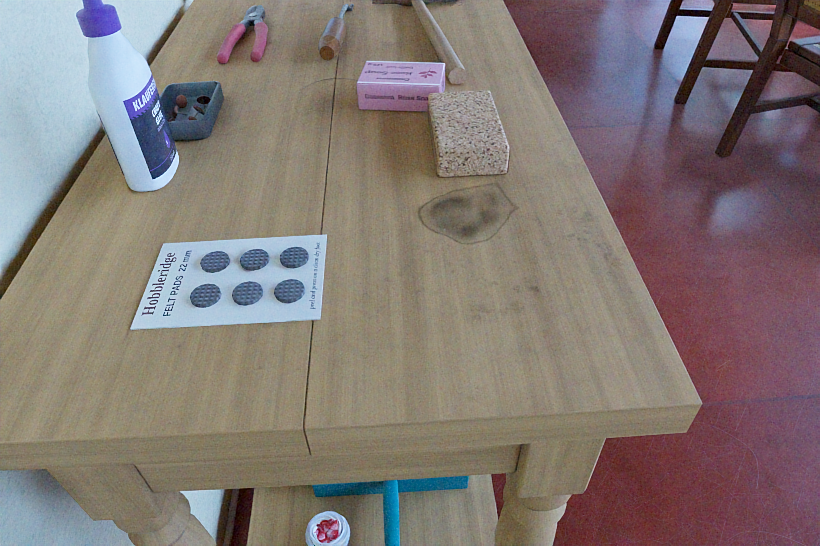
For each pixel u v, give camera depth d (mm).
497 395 351
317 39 762
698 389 1295
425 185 512
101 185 529
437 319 397
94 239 472
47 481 503
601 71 2482
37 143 517
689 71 2161
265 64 710
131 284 431
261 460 432
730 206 1775
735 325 1428
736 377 1315
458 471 457
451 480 915
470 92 575
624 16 2944
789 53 1715
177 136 576
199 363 375
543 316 396
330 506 921
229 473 443
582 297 407
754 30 2781
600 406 342
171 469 436
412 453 435
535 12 3012
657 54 2597
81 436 338
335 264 440
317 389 358
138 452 348
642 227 1714
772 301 1482
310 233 468
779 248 1629
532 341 380
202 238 468
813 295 1492
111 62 447
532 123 585
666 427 357
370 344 382
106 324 402
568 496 500
